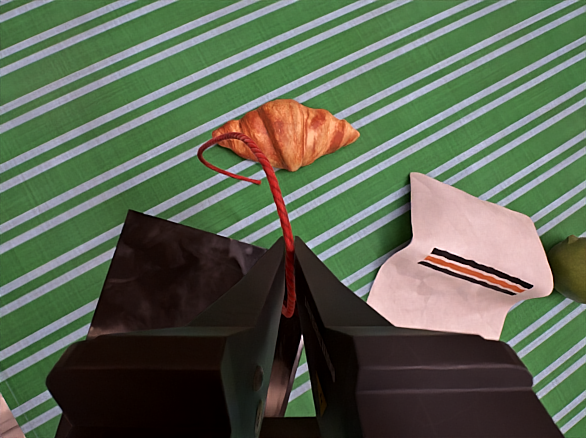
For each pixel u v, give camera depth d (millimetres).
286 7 314
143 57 292
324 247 300
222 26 304
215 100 297
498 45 343
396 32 328
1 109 272
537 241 290
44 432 257
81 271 271
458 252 266
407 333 54
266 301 83
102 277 273
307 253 109
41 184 272
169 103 292
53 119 277
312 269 98
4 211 266
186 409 51
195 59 298
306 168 304
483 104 335
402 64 326
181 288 278
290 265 120
